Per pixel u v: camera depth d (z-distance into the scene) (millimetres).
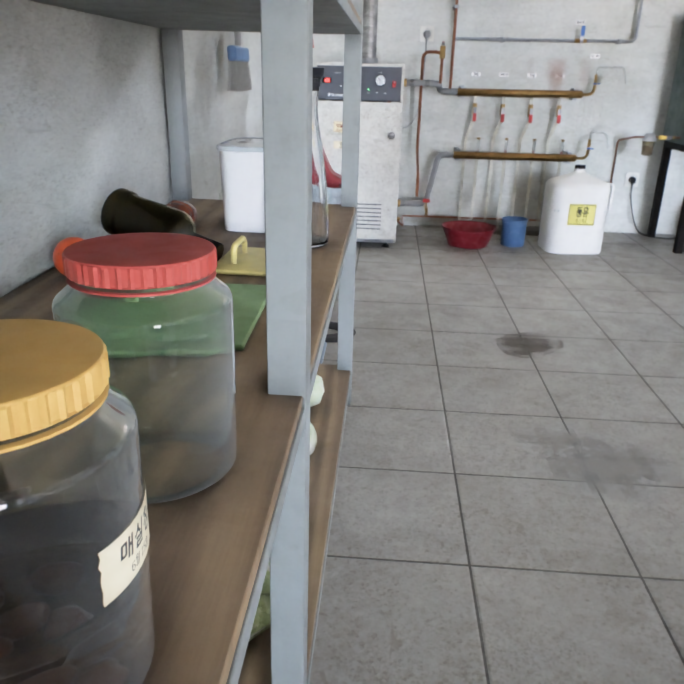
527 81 3694
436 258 3281
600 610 1118
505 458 1558
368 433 1652
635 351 2198
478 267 3140
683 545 1280
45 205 1046
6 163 936
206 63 1914
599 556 1244
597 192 3302
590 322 2454
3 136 926
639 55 3610
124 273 431
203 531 457
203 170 1928
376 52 3700
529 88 3706
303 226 595
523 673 996
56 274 1019
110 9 1055
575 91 3614
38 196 1025
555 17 3577
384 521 1327
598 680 987
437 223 3998
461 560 1225
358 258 3247
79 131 1150
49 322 332
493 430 1681
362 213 3374
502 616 1100
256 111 2657
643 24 3558
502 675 992
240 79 1924
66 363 286
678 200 3853
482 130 3799
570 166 3831
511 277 2993
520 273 3058
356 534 1287
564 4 3553
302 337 632
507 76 3692
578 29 3588
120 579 302
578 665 1012
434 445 1605
